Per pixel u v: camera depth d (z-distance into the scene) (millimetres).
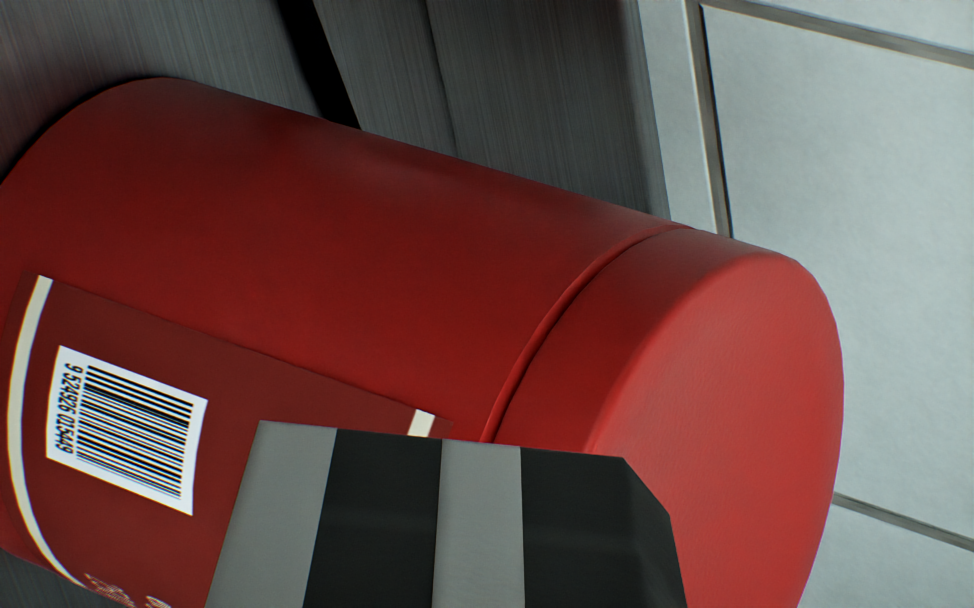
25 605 586
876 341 641
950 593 683
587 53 628
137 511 518
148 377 511
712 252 494
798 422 533
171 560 519
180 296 513
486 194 516
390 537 92
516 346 479
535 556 91
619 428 470
